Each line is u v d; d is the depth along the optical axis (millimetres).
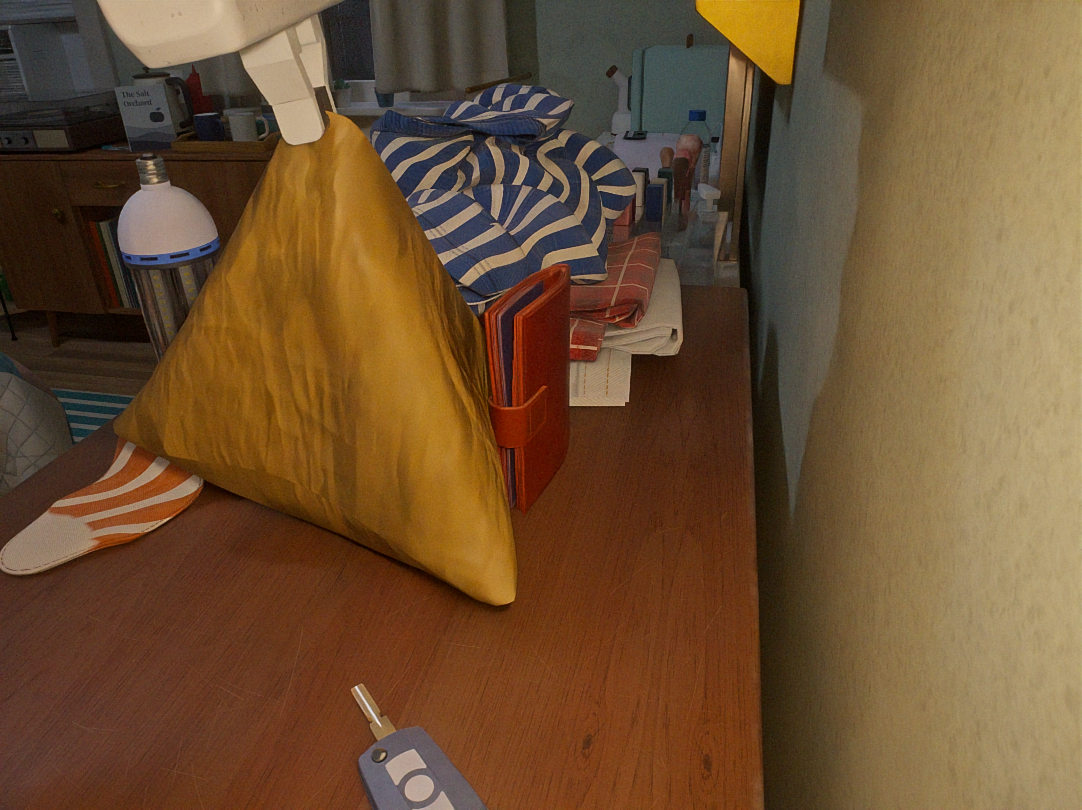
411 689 332
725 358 624
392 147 558
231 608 379
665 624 362
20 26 2616
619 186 616
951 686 173
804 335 497
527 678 336
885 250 281
